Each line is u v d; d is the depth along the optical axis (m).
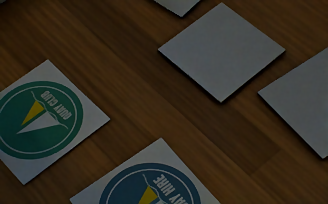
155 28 0.704
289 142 0.615
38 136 0.635
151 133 0.630
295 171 0.598
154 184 0.598
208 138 0.623
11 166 0.618
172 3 0.715
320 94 0.636
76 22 0.716
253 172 0.600
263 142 0.617
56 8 0.729
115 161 0.615
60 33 0.708
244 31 0.686
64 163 0.617
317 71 0.652
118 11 0.721
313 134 0.612
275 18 0.702
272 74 0.660
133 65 0.678
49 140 0.631
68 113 0.648
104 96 0.658
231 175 0.600
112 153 0.620
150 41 0.694
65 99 0.658
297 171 0.598
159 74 0.669
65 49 0.695
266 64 0.661
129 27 0.707
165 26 0.705
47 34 0.709
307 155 0.606
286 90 0.641
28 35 0.710
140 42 0.694
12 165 0.618
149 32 0.701
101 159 0.617
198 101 0.648
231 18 0.697
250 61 0.664
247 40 0.679
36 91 0.665
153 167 0.608
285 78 0.649
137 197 0.592
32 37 0.708
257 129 0.625
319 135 0.611
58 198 0.597
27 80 0.673
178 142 0.623
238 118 0.634
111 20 0.714
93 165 0.614
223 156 0.611
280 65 0.666
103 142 0.628
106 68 0.678
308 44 0.679
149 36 0.698
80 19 0.718
